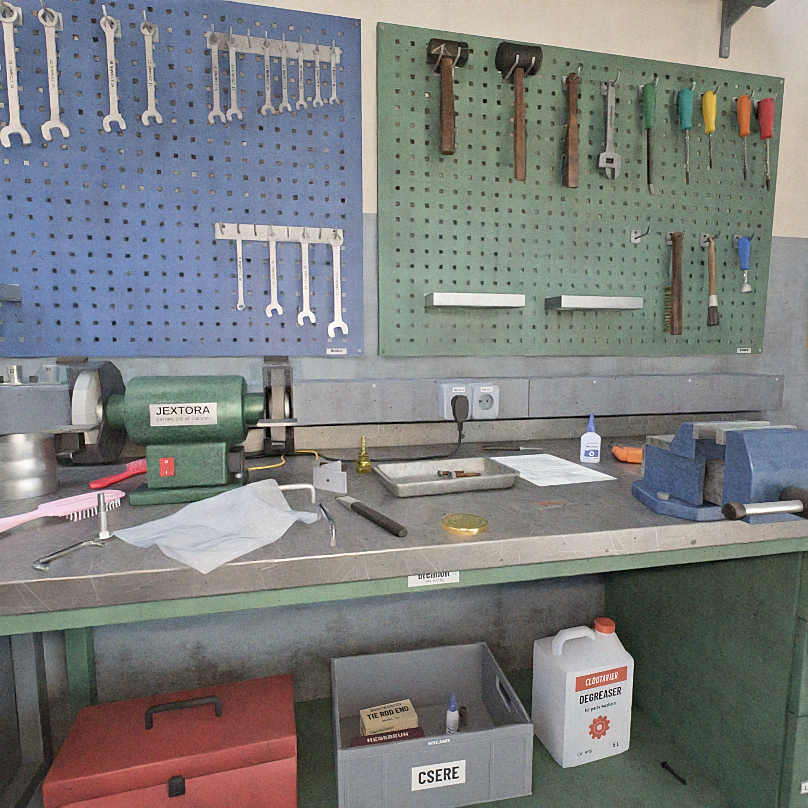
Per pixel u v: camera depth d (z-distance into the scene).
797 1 1.485
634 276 1.449
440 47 1.212
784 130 1.524
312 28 1.195
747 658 1.007
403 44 1.243
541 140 1.345
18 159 1.099
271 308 1.219
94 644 1.267
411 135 1.271
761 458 0.670
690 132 1.435
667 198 1.443
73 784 0.886
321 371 1.311
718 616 1.074
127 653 1.286
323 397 1.200
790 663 0.922
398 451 1.285
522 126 1.272
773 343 1.604
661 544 0.755
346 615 1.401
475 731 1.022
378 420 1.235
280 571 0.636
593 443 1.148
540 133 1.342
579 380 1.339
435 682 1.314
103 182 1.139
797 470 0.676
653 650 1.274
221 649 1.337
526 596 1.516
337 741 0.996
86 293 1.156
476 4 1.290
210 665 1.335
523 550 0.706
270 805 0.987
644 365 1.513
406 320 1.322
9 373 1.088
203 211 1.189
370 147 1.274
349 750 0.975
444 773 1.017
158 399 0.848
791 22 1.488
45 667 1.248
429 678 1.310
